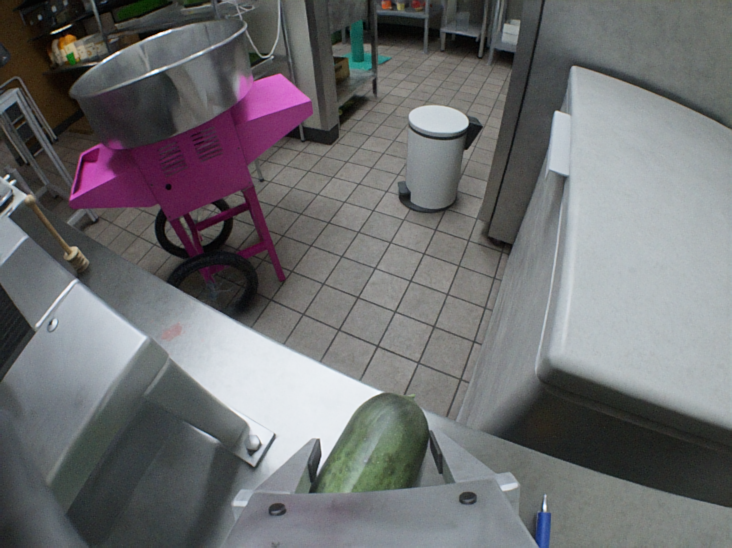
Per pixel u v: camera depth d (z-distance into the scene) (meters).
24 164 2.494
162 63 0.943
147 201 0.893
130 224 1.737
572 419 0.358
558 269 0.387
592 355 0.292
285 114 0.938
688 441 0.281
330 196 1.758
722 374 0.260
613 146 0.512
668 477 0.365
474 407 0.731
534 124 1.012
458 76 2.711
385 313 1.333
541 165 1.108
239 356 0.267
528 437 0.454
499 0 2.395
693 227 0.391
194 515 0.193
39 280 0.148
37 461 0.092
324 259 1.506
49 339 0.125
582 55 0.777
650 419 0.287
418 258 1.489
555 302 0.351
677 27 0.570
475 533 0.083
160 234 1.333
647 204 0.419
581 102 0.617
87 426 0.104
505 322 0.768
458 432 0.225
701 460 0.294
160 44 0.896
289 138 2.139
